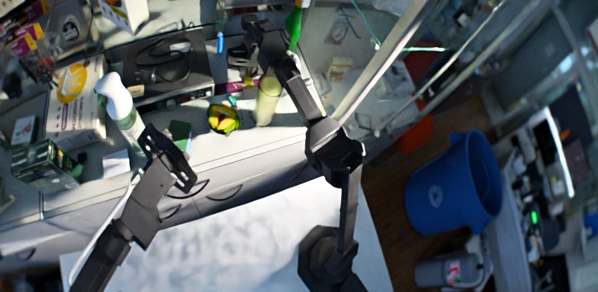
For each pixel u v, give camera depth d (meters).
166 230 0.632
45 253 0.615
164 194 0.348
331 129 0.486
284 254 0.706
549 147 1.854
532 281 1.163
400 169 2.053
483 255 1.130
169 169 0.384
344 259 0.579
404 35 0.433
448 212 1.461
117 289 0.520
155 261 0.590
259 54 0.499
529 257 1.222
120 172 0.524
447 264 1.399
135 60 0.587
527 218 1.428
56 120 0.452
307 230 0.753
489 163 1.473
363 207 0.837
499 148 2.612
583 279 0.764
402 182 2.007
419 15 0.385
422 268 1.649
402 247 1.773
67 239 0.615
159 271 0.584
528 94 4.650
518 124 2.619
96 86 0.326
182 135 0.585
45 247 0.567
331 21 0.894
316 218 0.776
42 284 0.775
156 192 0.322
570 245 1.279
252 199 1.214
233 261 0.658
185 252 0.627
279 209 0.754
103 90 0.332
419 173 1.866
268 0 0.769
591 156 1.565
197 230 0.661
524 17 0.575
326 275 0.635
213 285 0.616
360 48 1.143
